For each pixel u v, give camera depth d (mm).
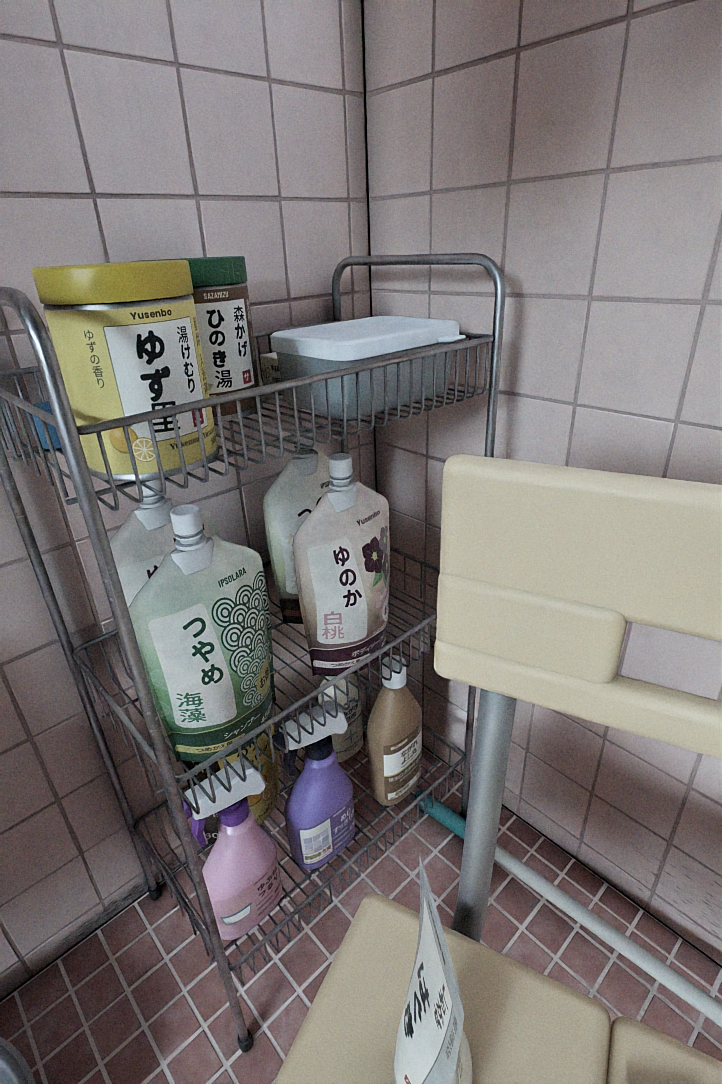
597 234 513
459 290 637
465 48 540
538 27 489
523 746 823
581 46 470
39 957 716
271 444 450
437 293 661
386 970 358
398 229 669
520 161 539
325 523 556
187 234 556
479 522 290
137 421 331
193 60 511
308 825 682
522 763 837
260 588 528
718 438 497
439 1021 224
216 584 483
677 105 438
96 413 368
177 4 489
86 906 741
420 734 789
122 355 350
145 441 376
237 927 645
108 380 356
